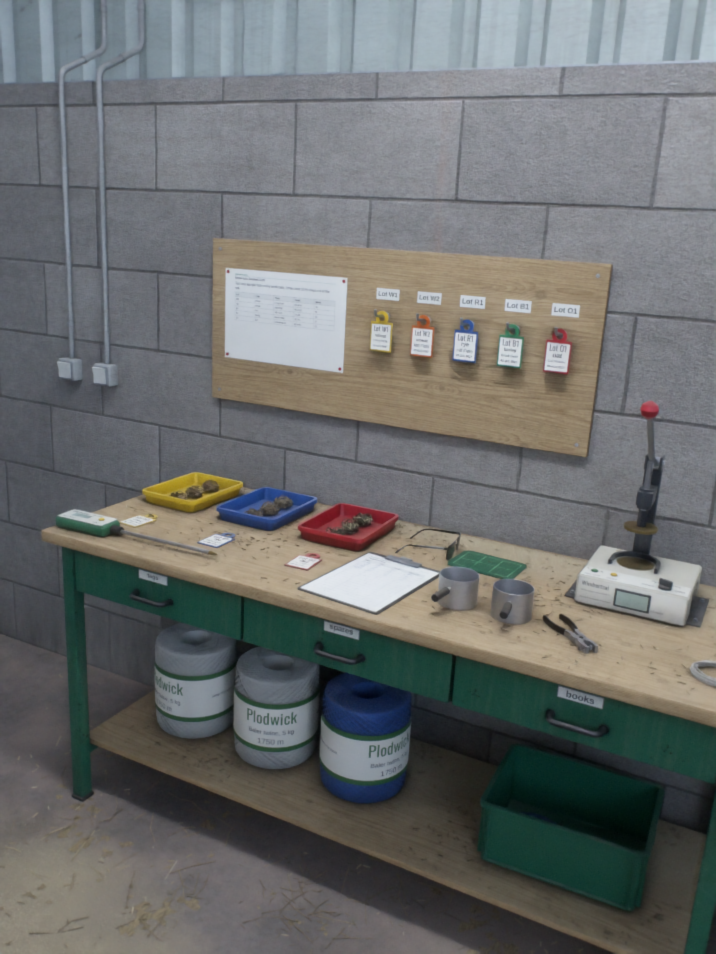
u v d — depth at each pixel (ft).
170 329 9.191
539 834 6.725
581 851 6.604
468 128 7.280
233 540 7.623
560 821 7.532
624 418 7.232
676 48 7.409
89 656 10.944
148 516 8.110
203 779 7.850
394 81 7.479
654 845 7.314
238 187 8.422
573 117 6.883
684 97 6.494
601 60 7.699
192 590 7.149
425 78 7.351
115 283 9.391
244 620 6.965
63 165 9.264
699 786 7.657
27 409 10.451
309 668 8.064
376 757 7.477
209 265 8.781
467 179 7.382
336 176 7.926
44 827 8.030
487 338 7.557
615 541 7.504
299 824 7.375
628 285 6.979
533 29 7.900
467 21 8.149
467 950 6.913
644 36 7.399
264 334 8.596
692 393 6.942
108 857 7.696
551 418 7.457
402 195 7.678
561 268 7.133
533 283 7.266
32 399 10.373
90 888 7.332
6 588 11.386
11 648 11.281
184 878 7.503
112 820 8.174
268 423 8.888
